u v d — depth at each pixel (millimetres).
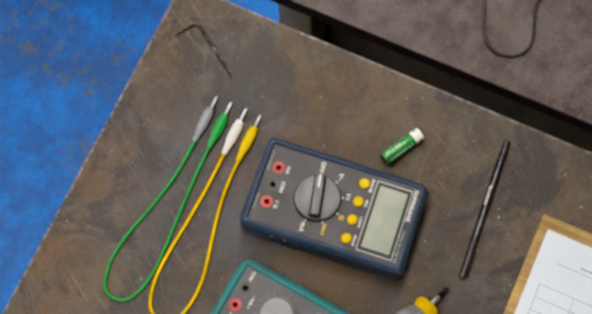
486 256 1122
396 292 1111
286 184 1109
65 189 2011
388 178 1108
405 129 1166
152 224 1134
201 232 1132
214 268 1120
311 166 1114
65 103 2064
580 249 1120
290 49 1195
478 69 1262
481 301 1107
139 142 1163
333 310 1064
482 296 1109
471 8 1286
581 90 1253
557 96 1251
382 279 1115
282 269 1119
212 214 1137
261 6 2125
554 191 1143
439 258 1121
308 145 1161
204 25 1205
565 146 1159
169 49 1196
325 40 1563
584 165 1152
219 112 1173
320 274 1117
